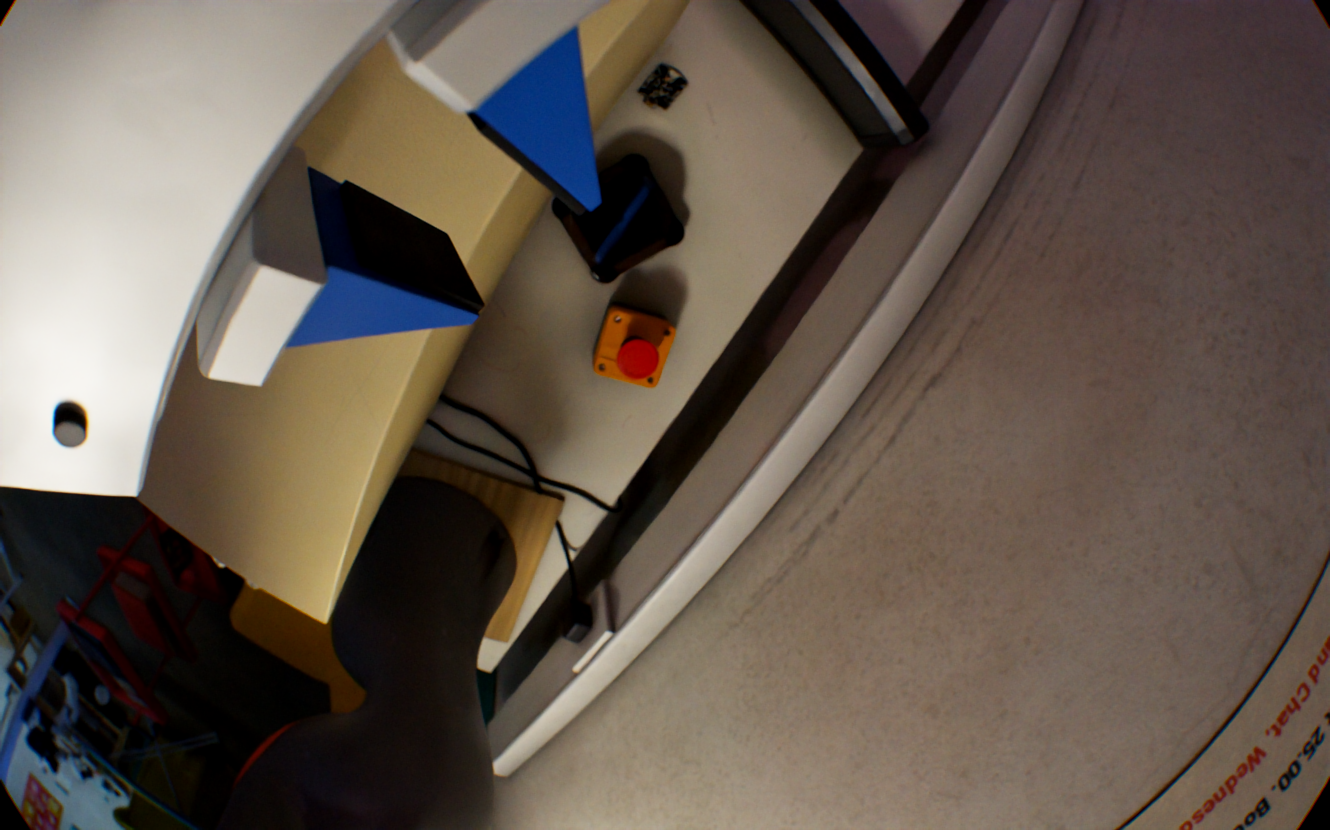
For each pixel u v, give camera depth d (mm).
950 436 309
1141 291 199
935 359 353
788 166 490
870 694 259
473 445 558
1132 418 186
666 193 484
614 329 482
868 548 328
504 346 519
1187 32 139
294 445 184
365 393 182
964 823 152
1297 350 83
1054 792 124
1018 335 286
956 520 274
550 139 60
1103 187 242
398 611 398
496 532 596
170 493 177
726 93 448
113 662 574
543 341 525
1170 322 175
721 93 447
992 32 364
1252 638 71
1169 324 175
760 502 438
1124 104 224
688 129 459
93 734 1325
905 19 425
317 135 137
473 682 404
